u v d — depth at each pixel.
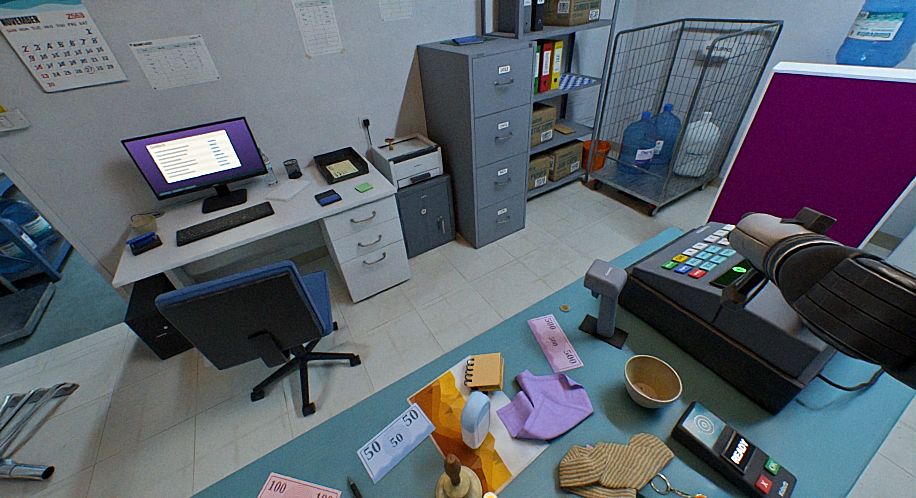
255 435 1.592
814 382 0.710
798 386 0.605
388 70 2.213
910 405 1.473
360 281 2.113
